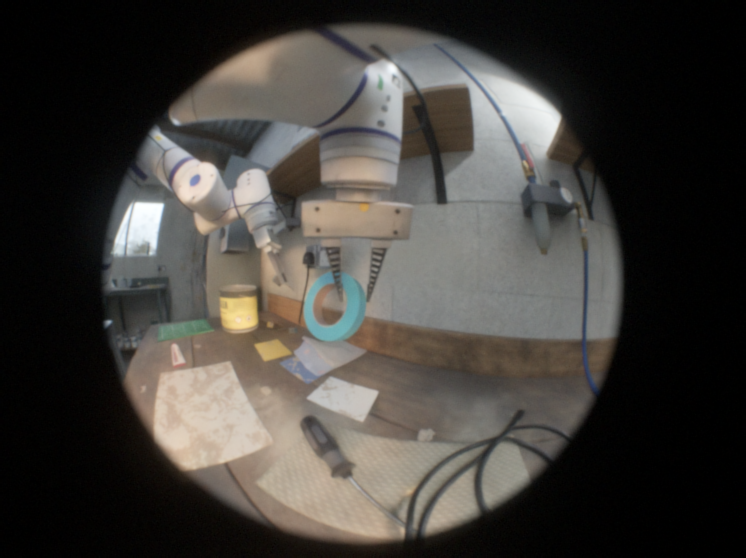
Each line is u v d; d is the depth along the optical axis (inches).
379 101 3.41
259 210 13.86
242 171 26.16
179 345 9.69
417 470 3.72
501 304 11.35
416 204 15.62
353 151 4.77
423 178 14.77
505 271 11.08
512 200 9.83
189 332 13.16
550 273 8.15
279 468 3.31
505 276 11.10
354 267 20.19
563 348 5.95
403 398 9.65
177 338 10.69
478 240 12.51
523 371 8.44
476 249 12.56
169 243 45.27
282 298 27.37
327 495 2.42
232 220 13.83
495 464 2.39
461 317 13.57
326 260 20.45
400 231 7.65
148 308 33.73
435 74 9.62
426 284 15.46
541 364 7.34
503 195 10.31
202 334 14.22
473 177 11.77
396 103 3.84
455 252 13.73
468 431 5.46
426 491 2.39
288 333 20.76
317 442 4.81
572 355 5.00
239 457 3.00
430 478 2.98
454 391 9.61
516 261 10.37
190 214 54.15
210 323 18.38
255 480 2.13
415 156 14.69
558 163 4.80
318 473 3.58
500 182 10.21
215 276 25.67
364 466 4.24
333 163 5.27
